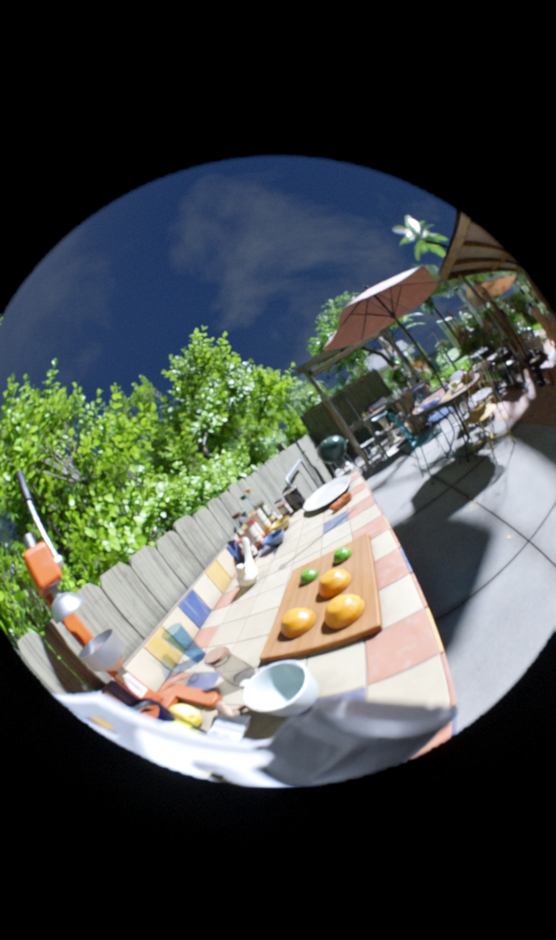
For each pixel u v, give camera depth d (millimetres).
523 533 876
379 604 356
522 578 645
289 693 251
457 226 794
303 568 658
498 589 768
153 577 666
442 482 2366
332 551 648
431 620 253
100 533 1840
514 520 1041
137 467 2591
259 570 887
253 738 167
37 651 134
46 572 214
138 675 346
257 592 716
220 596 829
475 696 268
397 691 168
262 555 1032
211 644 527
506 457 1639
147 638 469
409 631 263
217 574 896
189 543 918
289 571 737
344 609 354
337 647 326
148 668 390
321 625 384
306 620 398
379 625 303
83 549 2481
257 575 851
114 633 262
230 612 671
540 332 2588
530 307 1377
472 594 920
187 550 884
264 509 1373
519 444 1549
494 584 826
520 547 827
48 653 168
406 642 246
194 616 664
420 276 1617
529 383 2022
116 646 237
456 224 742
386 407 4843
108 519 2239
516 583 666
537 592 453
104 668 188
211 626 634
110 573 529
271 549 1039
